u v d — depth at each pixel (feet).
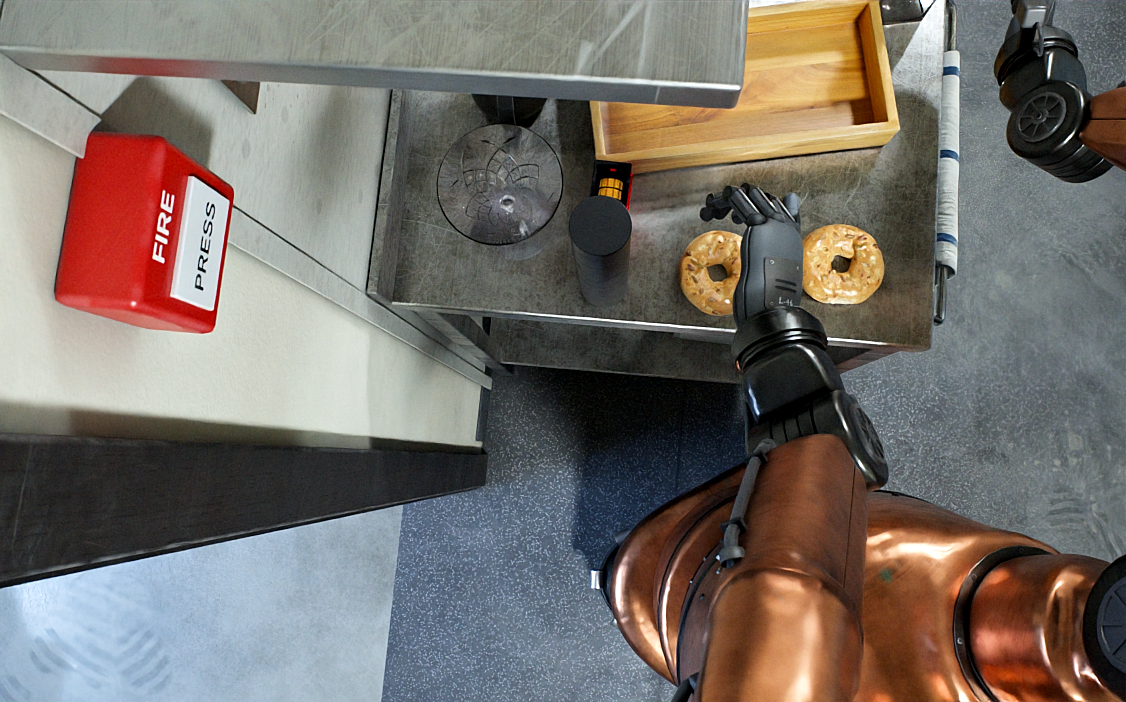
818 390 1.910
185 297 1.495
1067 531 5.679
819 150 3.092
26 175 1.305
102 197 1.392
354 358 3.005
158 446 1.663
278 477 2.278
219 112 1.862
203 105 1.791
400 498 3.624
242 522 2.076
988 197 5.991
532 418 6.053
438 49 1.126
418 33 1.131
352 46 1.136
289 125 2.239
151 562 6.140
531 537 5.953
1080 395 5.779
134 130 1.553
